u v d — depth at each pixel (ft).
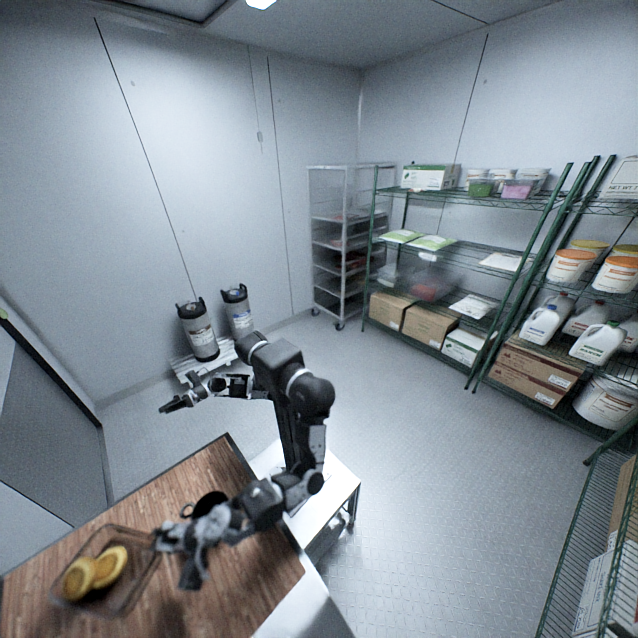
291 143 7.409
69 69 4.592
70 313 5.889
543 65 5.320
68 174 5.027
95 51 4.684
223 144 6.368
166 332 7.415
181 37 5.245
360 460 5.770
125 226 5.839
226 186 6.798
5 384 4.057
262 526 1.882
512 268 5.638
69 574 2.043
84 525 2.477
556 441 6.047
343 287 8.748
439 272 8.444
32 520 3.046
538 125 5.628
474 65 6.029
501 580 4.200
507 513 4.907
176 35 5.193
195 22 4.853
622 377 5.139
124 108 5.130
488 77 5.927
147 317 6.923
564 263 4.873
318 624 1.925
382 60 7.264
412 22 5.250
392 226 9.087
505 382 6.578
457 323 7.817
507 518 4.845
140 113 5.285
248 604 2.010
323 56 6.735
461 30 5.792
